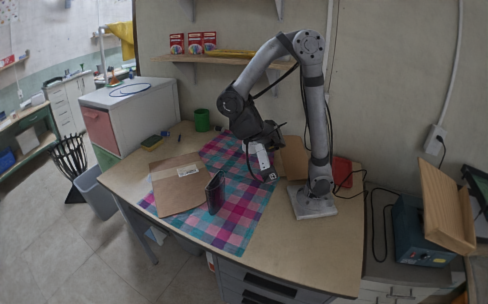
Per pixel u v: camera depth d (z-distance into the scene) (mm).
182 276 1026
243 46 797
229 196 635
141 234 915
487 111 382
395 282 408
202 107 1048
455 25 342
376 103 667
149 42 988
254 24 729
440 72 471
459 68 411
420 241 402
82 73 2169
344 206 593
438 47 433
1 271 523
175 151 846
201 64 925
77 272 876
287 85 803
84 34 2251
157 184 659
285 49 406
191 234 505
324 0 570
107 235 1192
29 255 808
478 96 394
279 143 623
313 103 436
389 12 479
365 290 510
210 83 957
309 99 439
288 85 801
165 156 812
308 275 405
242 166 770
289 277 404
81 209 1349
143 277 978
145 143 839
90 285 832
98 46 2588
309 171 550
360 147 780
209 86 967
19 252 777
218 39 826
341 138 804
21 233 931
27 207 1190
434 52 453
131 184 656
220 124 1051
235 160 801
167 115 1017
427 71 502
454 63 414
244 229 528
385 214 639
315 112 445
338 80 699
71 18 1907
